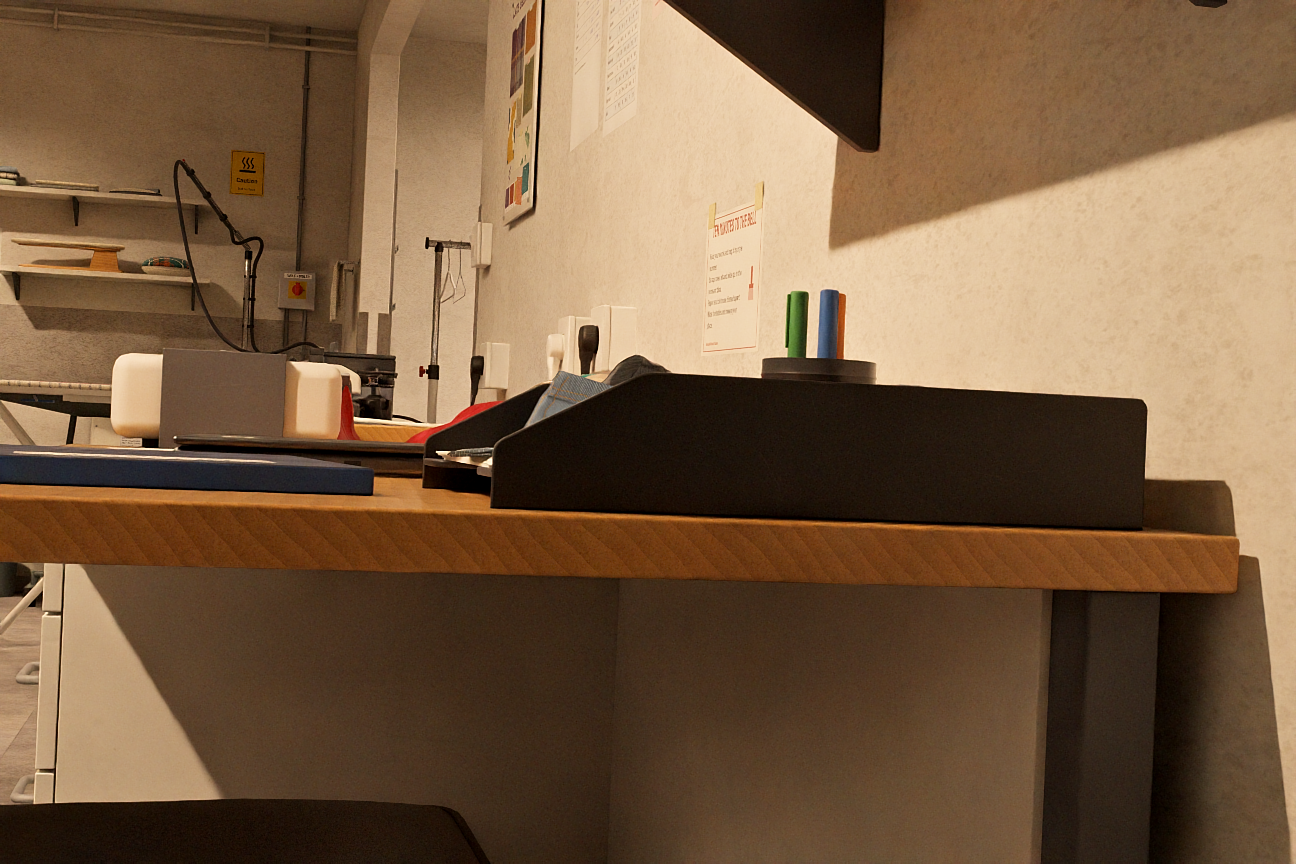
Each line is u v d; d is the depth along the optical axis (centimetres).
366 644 179.0
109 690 173.3
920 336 128.7
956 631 99.7
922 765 103.6
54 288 772.4
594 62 253.0
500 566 77.1
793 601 128.3
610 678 184.8
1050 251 108.7
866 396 84.5
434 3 742.3
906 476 85.0
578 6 267.2
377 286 715.2
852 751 115.1
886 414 84.7
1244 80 88.4
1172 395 93.9
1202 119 92.1
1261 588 85.1
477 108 814.2
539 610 183.0
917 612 105.4
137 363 181.5
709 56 190.8
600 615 184.5
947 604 101.1
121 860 124.5
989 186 118.0
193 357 181.9
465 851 131.1
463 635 181.2
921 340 128.5
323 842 131.1
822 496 84.0
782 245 162.3
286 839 131.6
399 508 76.3
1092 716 85.9
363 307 714.0
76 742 172.6
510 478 80.3
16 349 768.7
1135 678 86.4
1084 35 105.5
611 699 184.8
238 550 74.6
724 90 184.2
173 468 85.7
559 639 183.5
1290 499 83.1
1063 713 87.7
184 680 174.9
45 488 80.3
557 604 183.4
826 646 120.9
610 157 239.7
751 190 172.9
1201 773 89.5
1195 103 92.9
